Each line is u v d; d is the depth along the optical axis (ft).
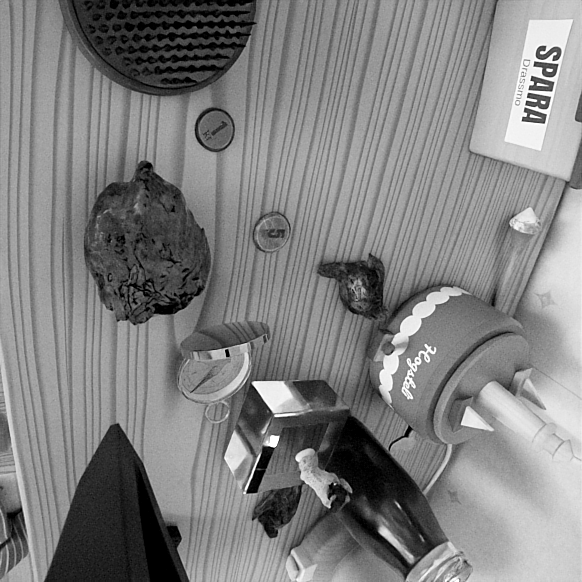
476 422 0.928
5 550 2.279
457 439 1.061
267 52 0.667
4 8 0.487
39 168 0.583
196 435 0.940
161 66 0.564
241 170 0.728
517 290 1.346
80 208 0.632
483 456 1.584
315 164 0.794
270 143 0.733
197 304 0.799
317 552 1.293
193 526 1.069
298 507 1.265
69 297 0.679
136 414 0.838
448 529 1.730
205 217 0.733
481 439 1.590
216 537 1.136
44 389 0.723
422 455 1.512
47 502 0.823
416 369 0.985
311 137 0.767
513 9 0.805
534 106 0.813
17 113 0.541
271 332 0.918
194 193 0.706
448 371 0.942
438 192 0.984
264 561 1.310
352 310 0.979
